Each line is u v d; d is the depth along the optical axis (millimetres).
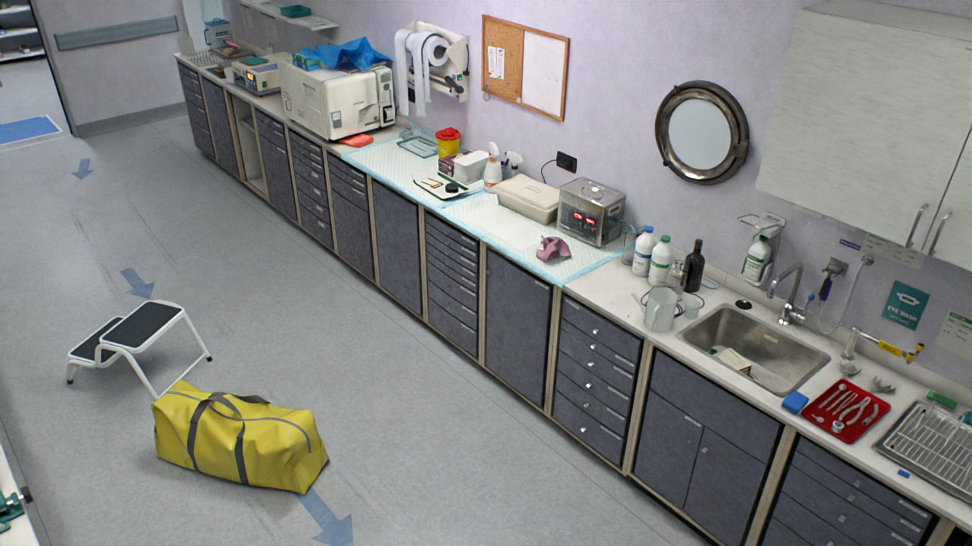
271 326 4241
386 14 4264
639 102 3054
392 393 3760
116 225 5260
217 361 3968
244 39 5975
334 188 4440
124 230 5198
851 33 2022
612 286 3029
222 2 6037
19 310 4358
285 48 5449
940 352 2444
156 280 4648
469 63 3832
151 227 5238
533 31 3361
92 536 3004
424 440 3480
